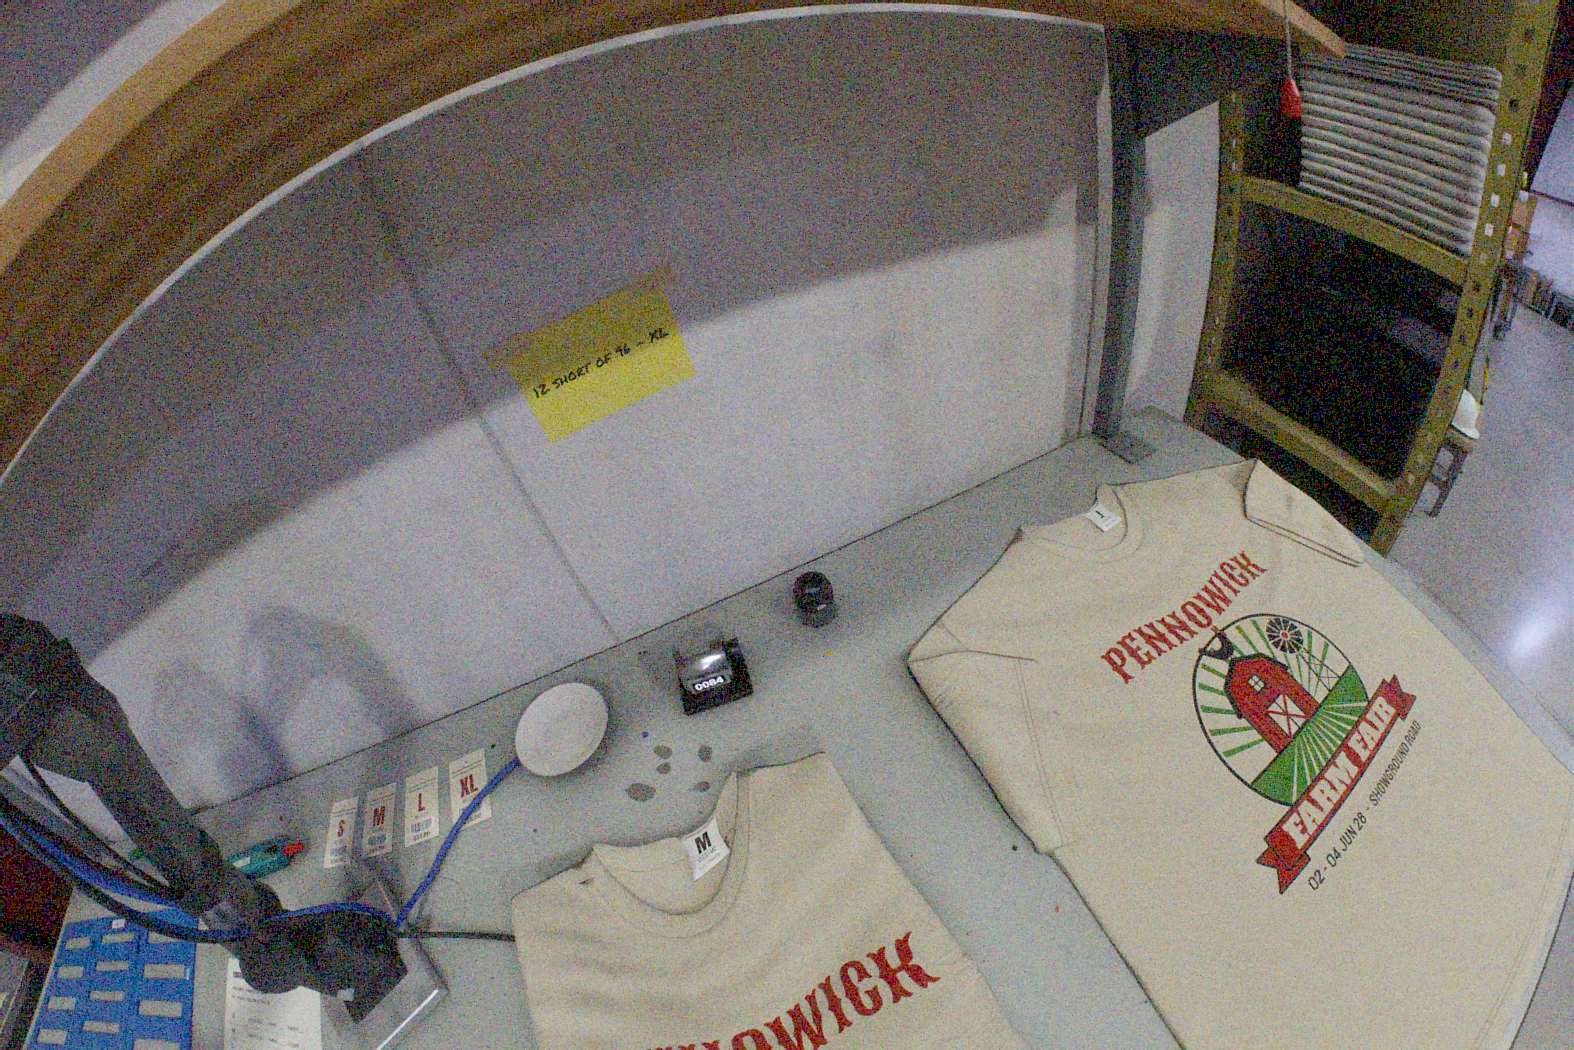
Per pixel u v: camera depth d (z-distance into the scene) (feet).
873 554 2.037
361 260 1.024
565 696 1.738
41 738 0.286
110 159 0.172
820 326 1.647
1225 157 1.728
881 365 1.815
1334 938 0.622
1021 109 1.406
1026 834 1.146
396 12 0.337
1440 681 0.904
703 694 1.681
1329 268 2.010
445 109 0.909
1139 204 1.562
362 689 1.709
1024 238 1.713
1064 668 1.475
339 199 0.911
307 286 0.986
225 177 0.454
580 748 1.600
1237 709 1.198
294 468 1.210
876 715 1.530
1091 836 1.100
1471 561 3.366
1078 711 1.360
